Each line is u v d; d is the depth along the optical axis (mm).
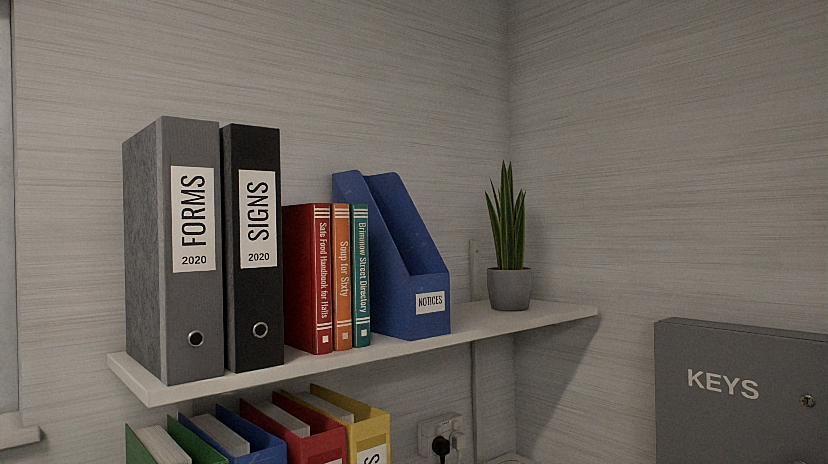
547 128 1408
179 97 949
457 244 1375
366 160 1200
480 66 1436
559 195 1382
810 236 964
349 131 1173
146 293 741
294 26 1092
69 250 842
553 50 1389
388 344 886
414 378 1281
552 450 1412
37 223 817
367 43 1205
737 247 1058
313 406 922
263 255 744
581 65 1325
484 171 1442
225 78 1001
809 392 893
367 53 1205
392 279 941
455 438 1278
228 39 1006
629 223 1234
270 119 1057
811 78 959
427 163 1314
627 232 1238
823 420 879
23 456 803
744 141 1045
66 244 840
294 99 1090
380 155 1225
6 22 883
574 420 1358
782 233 998
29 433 790
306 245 835
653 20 1182
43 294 820
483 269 1435
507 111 1503
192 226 684
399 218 1073
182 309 676
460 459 1374
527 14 1453
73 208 846
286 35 1080
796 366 907
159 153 674
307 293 835
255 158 739
